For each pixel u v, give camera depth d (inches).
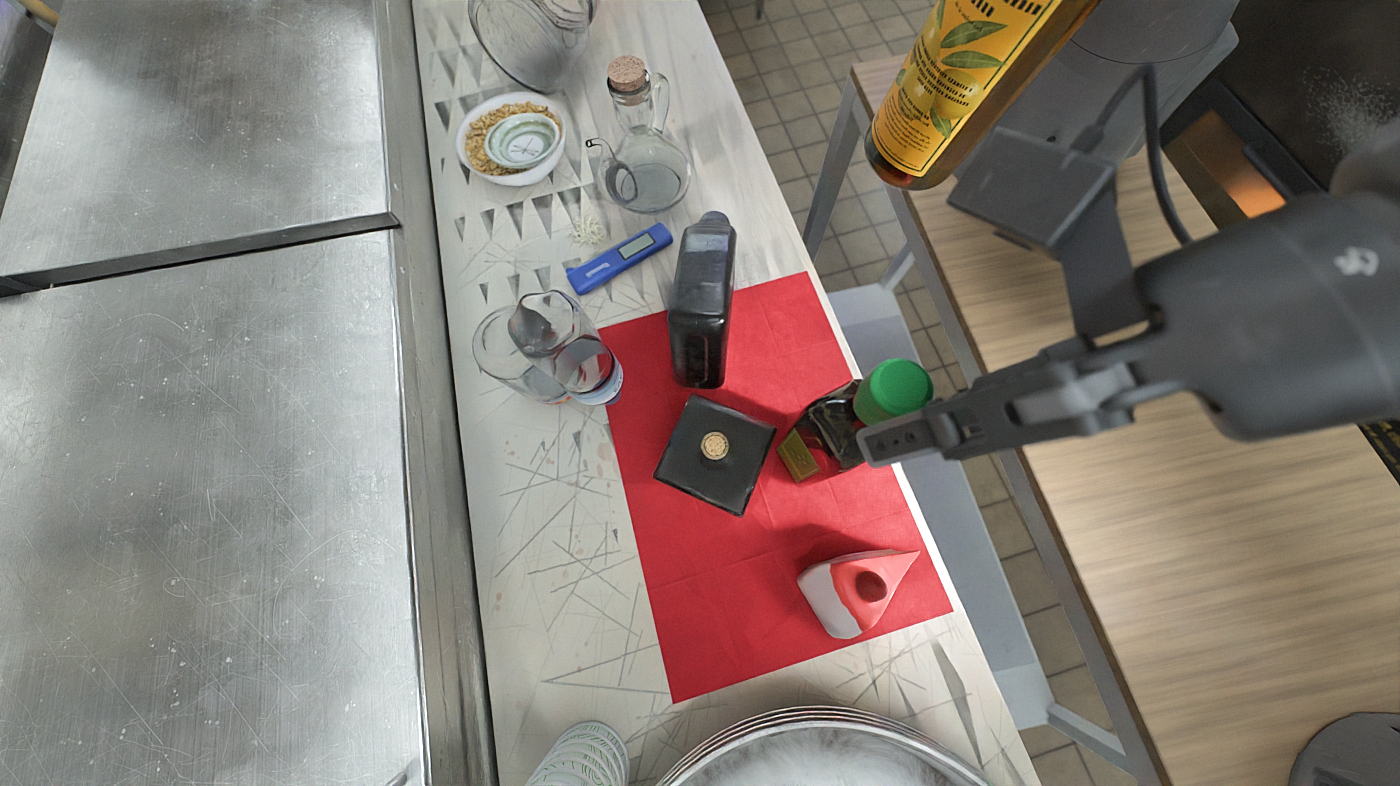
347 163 20.51
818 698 16.24
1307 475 18.64
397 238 19.69
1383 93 31.50
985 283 22.13
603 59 27.44
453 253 23.22
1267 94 36.97
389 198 20.03
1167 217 7.70
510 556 18.26
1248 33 37.03
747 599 17.36
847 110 29.14
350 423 16.37
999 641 40.53
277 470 15.63
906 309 62.40
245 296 17.85
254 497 15.27
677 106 25.93
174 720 13.02
